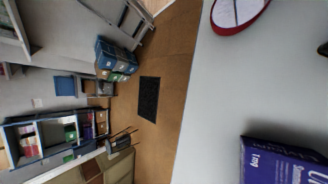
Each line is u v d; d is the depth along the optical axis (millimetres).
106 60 1261
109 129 3059
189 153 180
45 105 1990
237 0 94
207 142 155
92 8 989
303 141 93
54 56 1298
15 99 1682
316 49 84
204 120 155
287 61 95
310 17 85
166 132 1376
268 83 105
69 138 2152
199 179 170
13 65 1195
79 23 1068
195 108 164
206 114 153
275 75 101
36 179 1334
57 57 1324
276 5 97
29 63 1189
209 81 145
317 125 87
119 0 1009
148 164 1752
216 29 108
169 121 1320
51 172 1450
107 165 1568
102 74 1532
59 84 1512
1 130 1423
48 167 2237
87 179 1320
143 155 1840
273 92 103
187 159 184
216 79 139
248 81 116
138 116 1841
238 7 94
